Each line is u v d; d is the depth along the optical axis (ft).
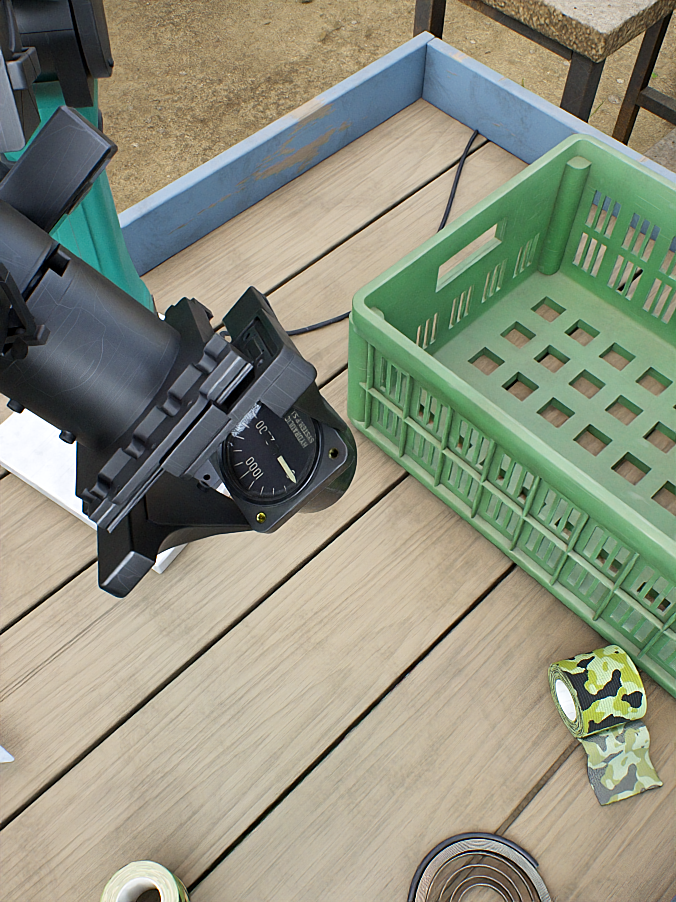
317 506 1.408
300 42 8.028
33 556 2.439
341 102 3.205
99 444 1.055
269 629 2.324
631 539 1.906
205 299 2.961
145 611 2.349
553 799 2.095
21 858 2.024
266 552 2.445
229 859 2.021
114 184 6.979
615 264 3.053
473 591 2.385
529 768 2.132
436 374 2.093
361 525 2.494
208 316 1.215
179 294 2.972
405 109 3.517
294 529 2.485
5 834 2.052
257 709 2.209
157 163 7.116
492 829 2.058
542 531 2.177
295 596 2.375
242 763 2.138
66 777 2.120
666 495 2.549
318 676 2.255
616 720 2.077
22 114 0.891
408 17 8.239
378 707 2.212
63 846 2.038
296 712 2.205
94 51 1.557
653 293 2.982
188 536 1.216
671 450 2.587
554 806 2.087
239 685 2.242
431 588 2.389
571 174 2.605
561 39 3.282
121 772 2.126
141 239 2.902
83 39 1.538
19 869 2.012
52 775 2.123
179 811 2.078
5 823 2.091
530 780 2.117
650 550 1.879
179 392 1.005
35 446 2.567
